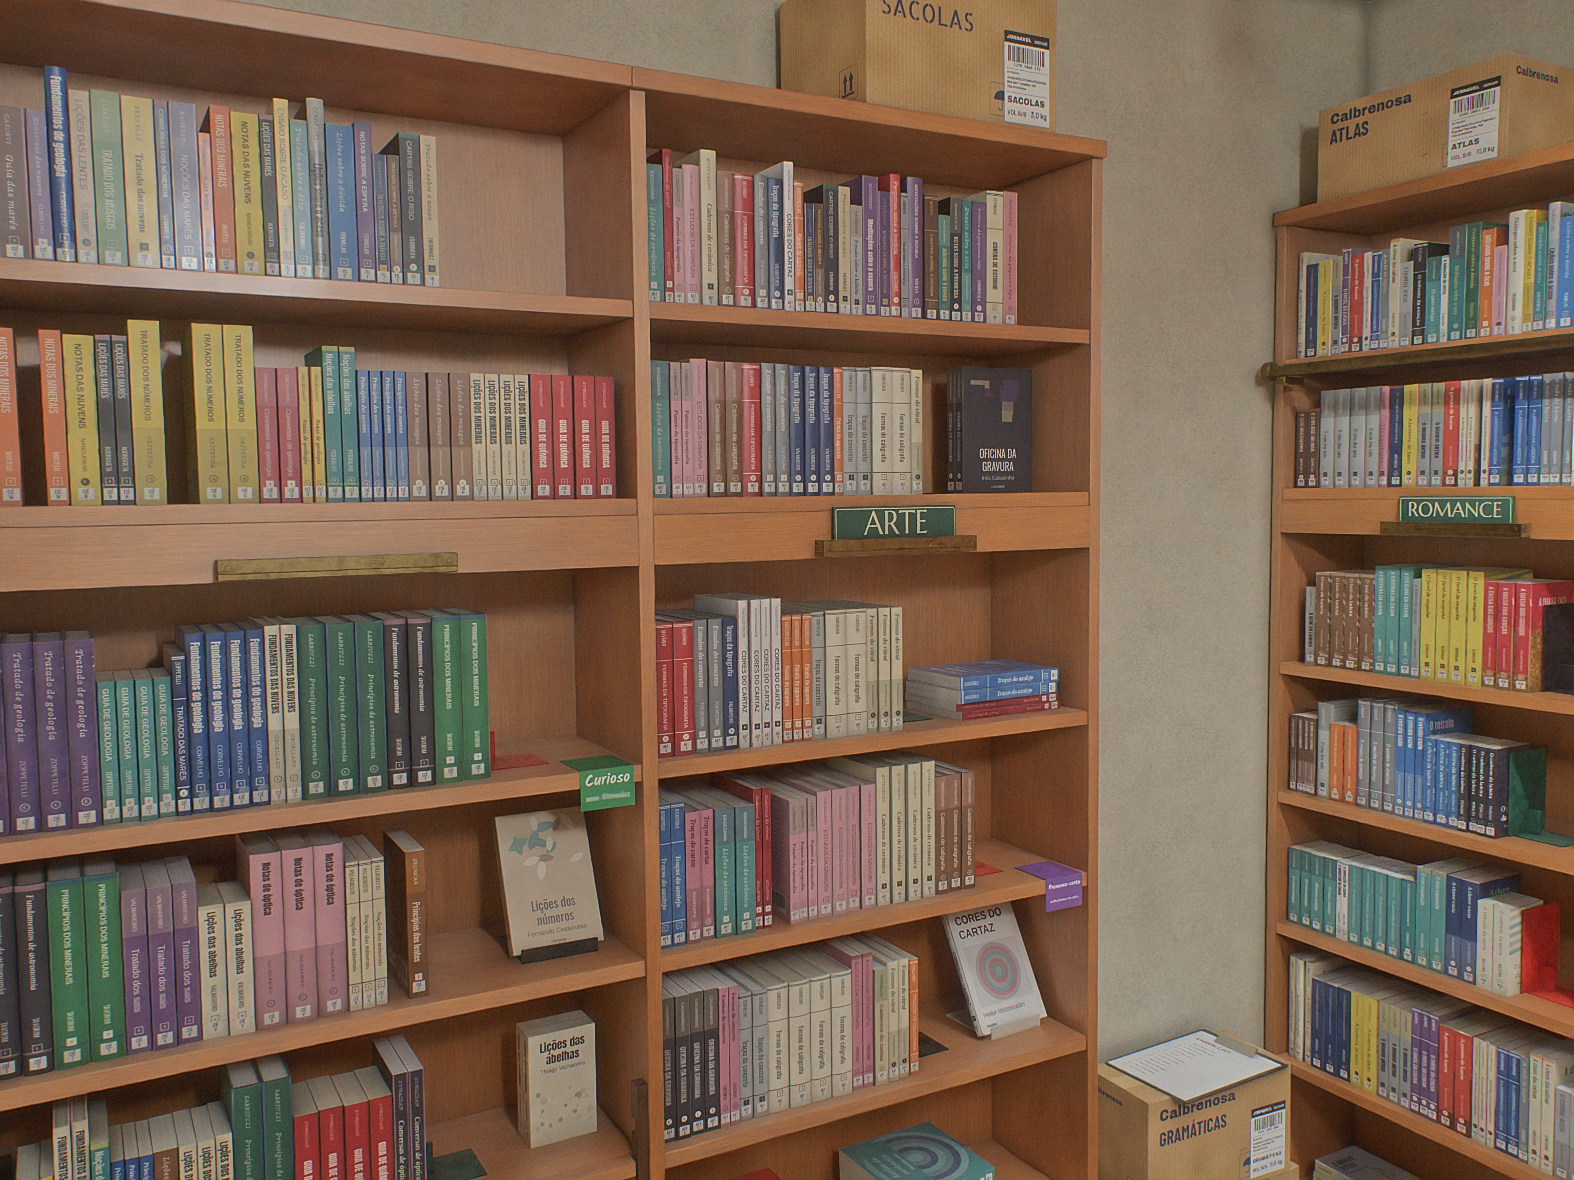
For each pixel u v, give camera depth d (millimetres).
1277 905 3061
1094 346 2344
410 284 1790
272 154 1697
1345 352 2864
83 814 1631
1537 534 2478
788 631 2110
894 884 2241
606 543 1913
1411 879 2788
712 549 1997
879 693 2205
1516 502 2511
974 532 2238
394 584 2051
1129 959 2885
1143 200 2777
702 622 2035
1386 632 2805
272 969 1751
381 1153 1839
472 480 1843
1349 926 2919
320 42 1688
